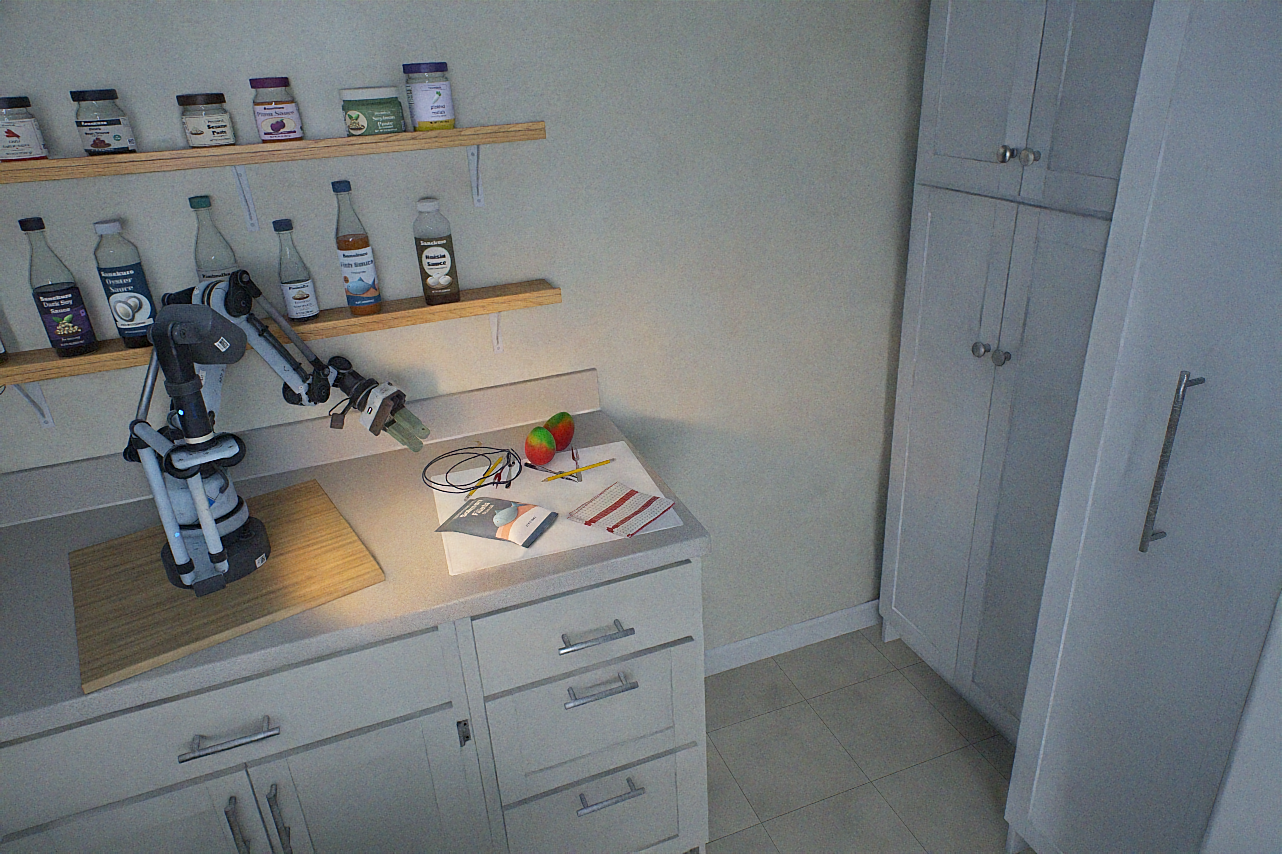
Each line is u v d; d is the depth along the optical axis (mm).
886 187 2048
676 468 2141
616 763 1607
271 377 1702
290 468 1765
